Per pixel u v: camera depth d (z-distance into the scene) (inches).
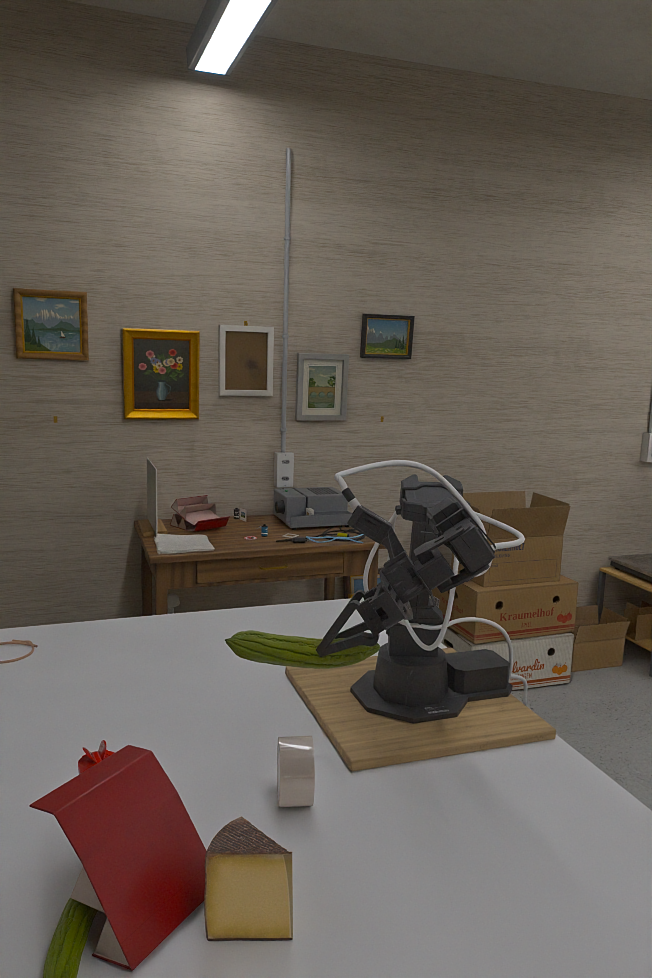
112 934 32.01
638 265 150.76
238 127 121.44
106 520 125.26
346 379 133.36
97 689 57.03
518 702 55.43
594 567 160.30
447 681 55.57
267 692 57.30
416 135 131.28
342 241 130.20
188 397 125.59
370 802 43.95
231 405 128.78
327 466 136.46
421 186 133.16
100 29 112.82
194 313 124.14
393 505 142.21
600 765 114.29
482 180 136.74
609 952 33.79
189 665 61.67
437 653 54.80
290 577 113.80
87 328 118.15
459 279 138.62
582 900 36.84
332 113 125.93
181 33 116.45
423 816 42.82
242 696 56.53
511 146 137.44
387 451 139.86
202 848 36.75
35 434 119.38
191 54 110.52
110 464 123.91
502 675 56.51
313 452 135.12
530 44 120.56
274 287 127.71
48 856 38.73
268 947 33.34
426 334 138.36
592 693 138.25
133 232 118.98
